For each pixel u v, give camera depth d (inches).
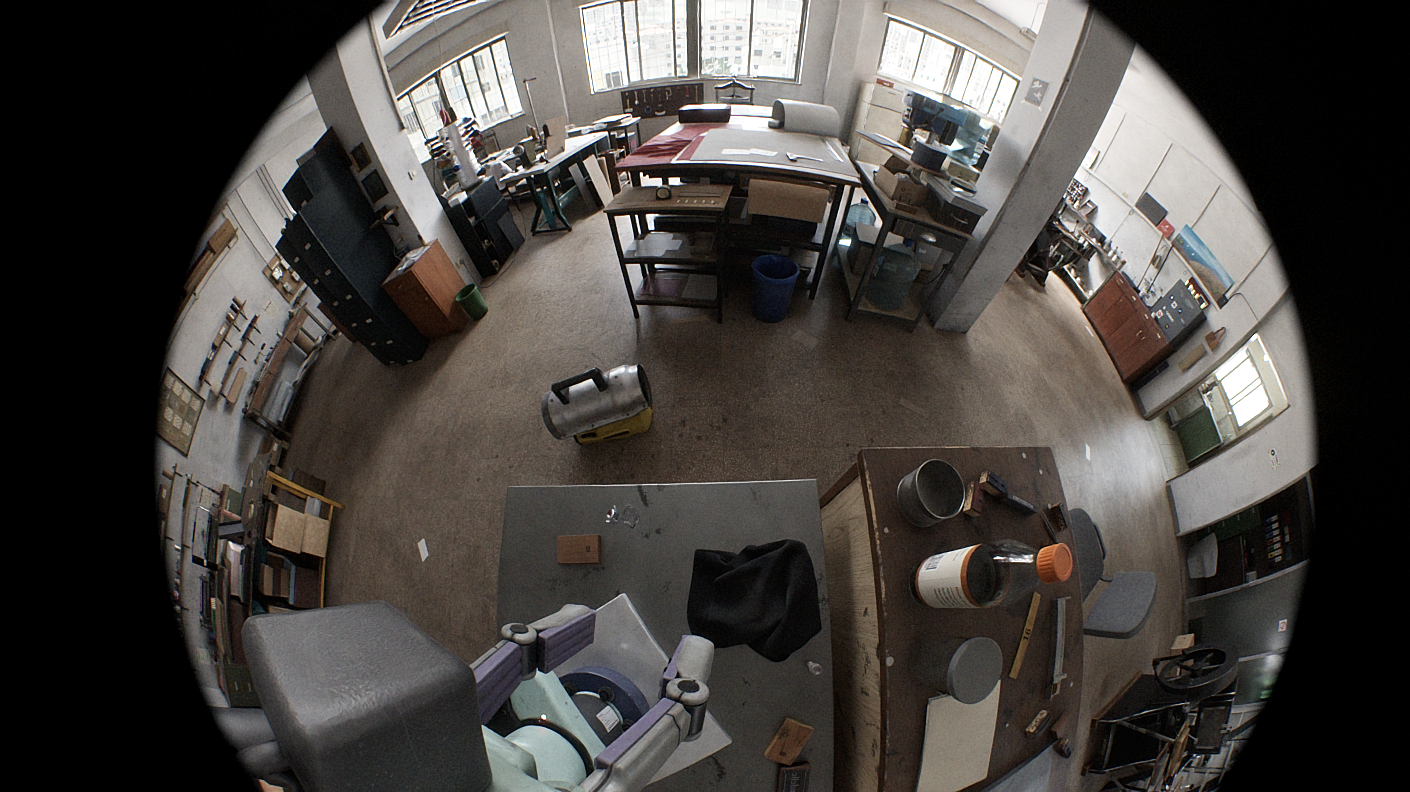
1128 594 25.98
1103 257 74.04
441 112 29.45
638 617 18.45
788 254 71.93
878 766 13.04
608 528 20.95
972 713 12.84
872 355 72.54
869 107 94.27
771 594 19.16
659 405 65.23
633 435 62.58
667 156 47.88
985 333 80.30
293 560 31.78
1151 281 53.48
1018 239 45.26
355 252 33.07
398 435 60.98
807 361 70.71
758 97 107.61
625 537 20.78
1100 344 92.36
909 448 19.51
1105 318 85.44
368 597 44.00
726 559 20.45
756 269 66.00
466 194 58.52
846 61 76.73
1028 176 30.15
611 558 20.21
